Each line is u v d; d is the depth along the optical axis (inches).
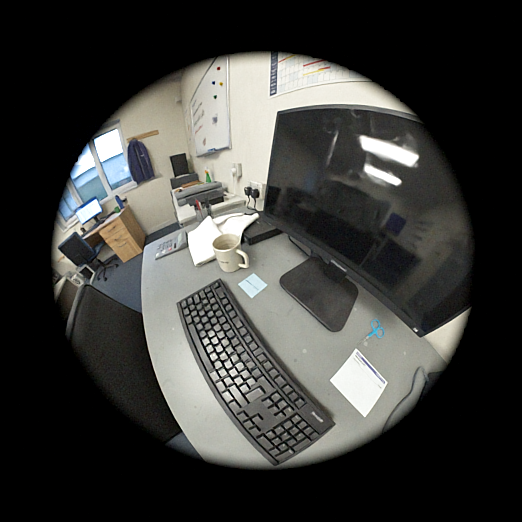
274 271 14.84
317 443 2.75
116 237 40.31
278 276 14.34
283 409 4.91
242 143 20.19
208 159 37.56
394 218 4.54
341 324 9.66
